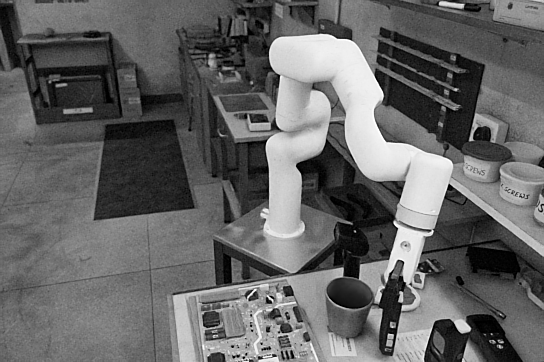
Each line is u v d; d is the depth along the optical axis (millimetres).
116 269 2511
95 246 2696
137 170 3573
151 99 4976
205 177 3480
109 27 4559
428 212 861
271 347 992
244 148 2103
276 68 1068
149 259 2589
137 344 2049
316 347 997
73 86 4528
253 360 947
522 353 1005
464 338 840
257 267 1336
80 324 2153
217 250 1424
